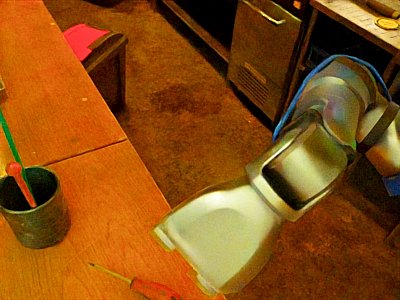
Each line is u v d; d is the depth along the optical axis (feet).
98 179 2.087
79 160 2.177
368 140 1.392
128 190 2.048
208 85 7.937
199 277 1.096
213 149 6.571
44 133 2.313
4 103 2.483
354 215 5.777
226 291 1.004
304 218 5.664
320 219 5.674
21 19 3.280
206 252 0.977
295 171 0.897
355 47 6.169
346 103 1.114
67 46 3.037
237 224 0.953
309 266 5.106
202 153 6.480
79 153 2.228
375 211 5.864
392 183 1.407
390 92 4.578
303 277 4.985
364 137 1.438
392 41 4.340
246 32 6.595
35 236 1.681
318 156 0.890
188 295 1.661
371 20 4.697
